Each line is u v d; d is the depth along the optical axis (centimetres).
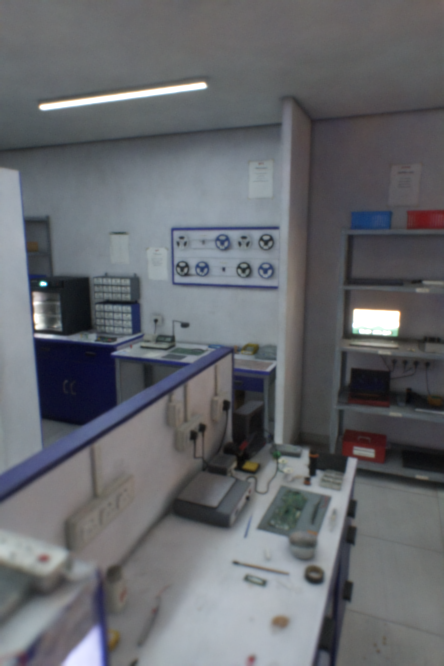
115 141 406.6
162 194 399.2
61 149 429.3
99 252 434.9
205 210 387.0
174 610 119.8
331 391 375.4
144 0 170.4
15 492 96.3
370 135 329.3
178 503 159.0
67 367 413.8
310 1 171.3
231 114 326.4
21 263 249.0
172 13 180.3
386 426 363.9
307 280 365.8
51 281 413.0
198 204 388.4
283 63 231.7
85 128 367.0
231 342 400.9
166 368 431.1
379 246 340.9
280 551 142.4
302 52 218.1
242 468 192.6
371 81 258.3
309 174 350.0
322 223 353.2
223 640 110.8
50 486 106.1
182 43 207.9
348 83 261.6
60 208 442.2
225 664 104.6
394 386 355.8
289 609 120.1
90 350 400.4
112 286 418.5
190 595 124.8
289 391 340.8
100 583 71.9
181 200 393.5
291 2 172.0
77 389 414.2
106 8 176.3
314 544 142.4
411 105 304.9
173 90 259.6
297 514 160.3
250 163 365.3
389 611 213.9
